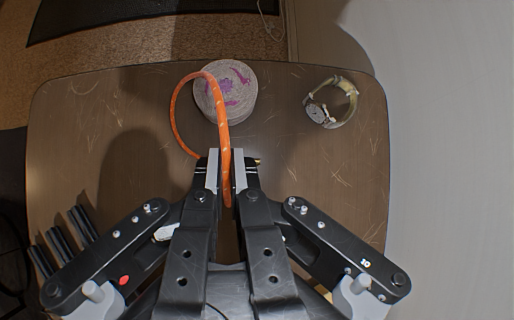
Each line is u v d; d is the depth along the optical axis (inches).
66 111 10.36
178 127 10.69
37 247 9.93
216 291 2.23
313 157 11.00
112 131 10.53
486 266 5.76
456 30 6.68
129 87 10.54
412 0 8.99
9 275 36.93
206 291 2.22
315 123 10.98
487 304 5.25
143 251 3.31
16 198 37.06
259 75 10.83
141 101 10.58
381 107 11.15
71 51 37.59
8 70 36.37
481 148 6.47
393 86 12.65
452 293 7.29
